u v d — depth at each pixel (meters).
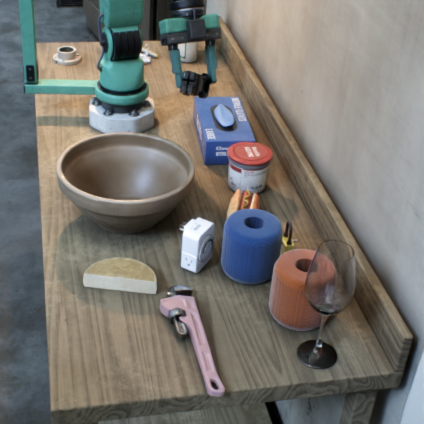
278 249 1.486
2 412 2.330
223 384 1.288
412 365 1.354
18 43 4.651
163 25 1.491
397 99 1.348
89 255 1.554
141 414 1.267
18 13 5.060
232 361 1.334
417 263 1.312
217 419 2.101
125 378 1.286
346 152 1.589
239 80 2.243
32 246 3.013
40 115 2.033
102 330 1.377
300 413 2.000
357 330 1.418
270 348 1.366
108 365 1.308
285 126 1.893
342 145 1.608
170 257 1.564
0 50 4.549
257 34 2.175
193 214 1.697
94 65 2.316
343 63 1.576
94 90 1.995
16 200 3.269
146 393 1.262
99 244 1.586
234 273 1.495
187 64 2.364
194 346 1.343
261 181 1.757
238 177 1.746
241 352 1.353
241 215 1.504
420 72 1.261
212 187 1.793
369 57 1.451
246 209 1.523
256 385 1.291
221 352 1.350
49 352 1.325
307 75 1.792
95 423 1.294
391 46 1.358
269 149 1.771
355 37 1.509
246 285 1.506
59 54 2.305
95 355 1.326
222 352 1.350
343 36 1.567
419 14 1.252
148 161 1.724
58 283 1.476
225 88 2.239
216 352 1.349
